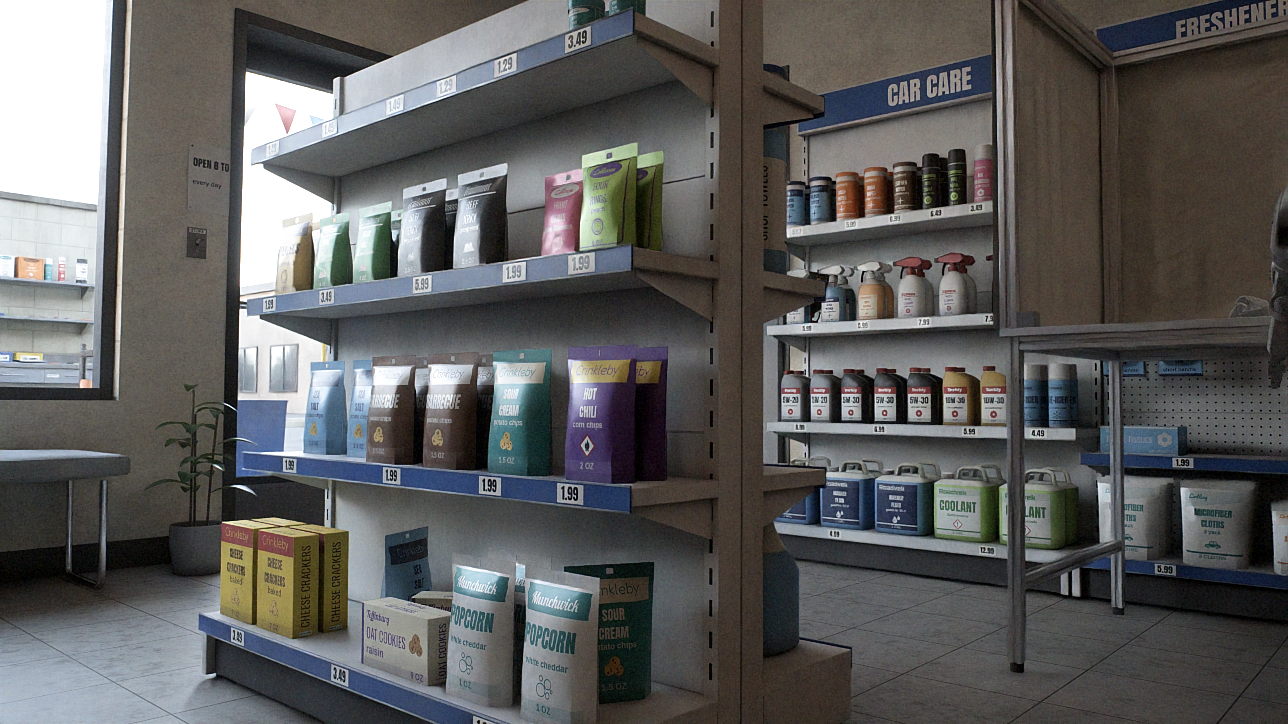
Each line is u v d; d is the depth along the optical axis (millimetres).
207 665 2045
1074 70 2639
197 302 3588
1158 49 2699
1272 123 2535
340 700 1716
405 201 1852
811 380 3733
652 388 1489
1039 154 2423
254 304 2129
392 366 1866
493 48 1934
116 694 1932
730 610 1518
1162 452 2883
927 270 3671
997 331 3481
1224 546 2681
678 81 1601
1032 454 3381
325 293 1923
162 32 3509
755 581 1571
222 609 2052
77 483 3263
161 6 3508
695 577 1540
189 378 3559
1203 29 3013
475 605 1488
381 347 2166
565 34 1474
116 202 3434
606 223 1447
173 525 3306
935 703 1916
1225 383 2986
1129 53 2743
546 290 1683
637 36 1405
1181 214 2679
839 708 1763
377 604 1667
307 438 2156
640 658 1499
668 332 1596
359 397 2026
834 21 4059
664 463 1485
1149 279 2728
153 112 3480
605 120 1713
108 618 2599
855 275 3879
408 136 1951
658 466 1483
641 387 1499
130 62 3423
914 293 3447
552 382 1782
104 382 3391
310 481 2247
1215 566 2695
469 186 1712
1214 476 2997
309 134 1992
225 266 3672
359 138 1966
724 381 1520
